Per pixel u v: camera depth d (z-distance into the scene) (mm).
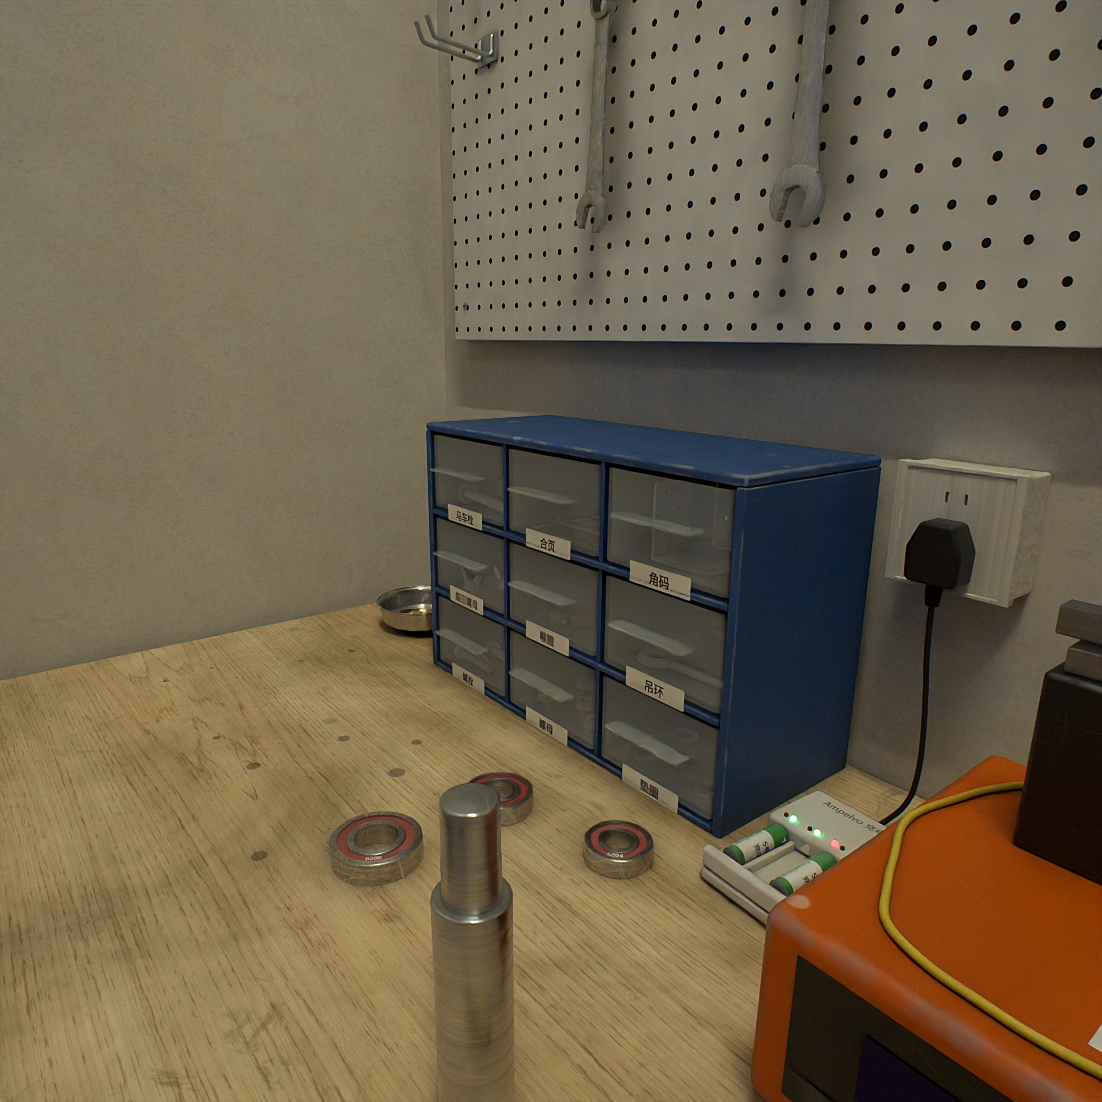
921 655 602
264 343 921
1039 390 509
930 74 506
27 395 788
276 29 856
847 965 305
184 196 837
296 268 925
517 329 893
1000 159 482
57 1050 385
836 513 563
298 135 894
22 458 796
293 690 792
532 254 851
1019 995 286
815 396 639
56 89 748
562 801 605
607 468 598
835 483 554
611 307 770
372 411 1023
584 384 857
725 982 433
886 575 568
